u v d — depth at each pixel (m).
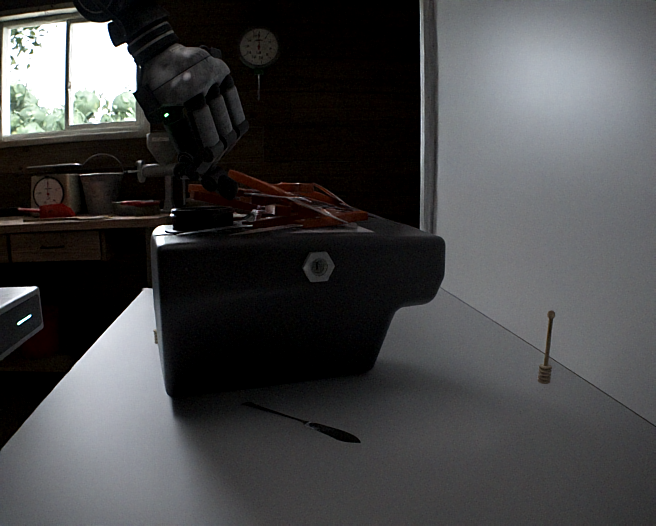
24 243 2.047
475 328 1.012
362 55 2.618
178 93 0.538
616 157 0.641
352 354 0.740
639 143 0.590
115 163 2.582
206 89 0.559
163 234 0.620
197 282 0.569
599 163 0.681
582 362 0.741
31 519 0.404
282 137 2.658
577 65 0.707
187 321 0.592
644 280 0.598
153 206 2.243
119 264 2.686
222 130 0.596
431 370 0.796
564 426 0.593
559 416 0.620
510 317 0.985
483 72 1.042
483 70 1.041
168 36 0.546
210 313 0.595
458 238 1.246
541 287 0.865
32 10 2.351
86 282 2.683
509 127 0.950
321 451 0.559
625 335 0.638
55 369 2.214
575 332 0.761
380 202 2.783
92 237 2.080
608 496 0.442
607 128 0.654
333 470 0.520
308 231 0.661
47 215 2.104
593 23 0.652
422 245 0.666
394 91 2.673
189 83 0.537
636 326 0.615
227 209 0.672
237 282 0.586
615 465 0.495
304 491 0.481
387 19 2.592
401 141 2.730
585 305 0.733
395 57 2.638
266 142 2.653
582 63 0.694
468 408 0.659
